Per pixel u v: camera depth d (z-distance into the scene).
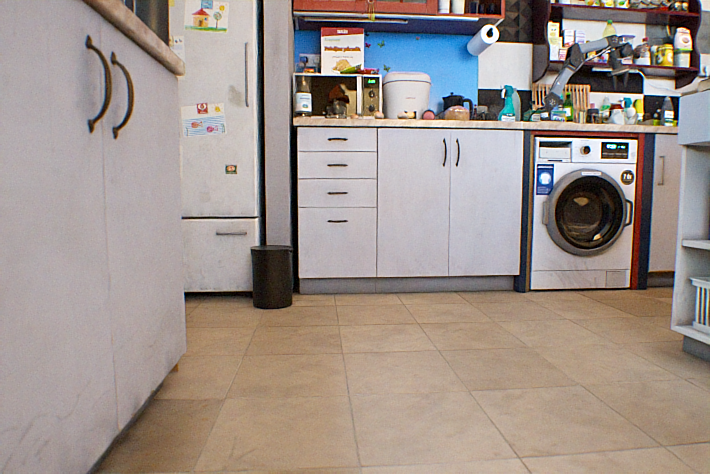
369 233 2.419
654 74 2.992
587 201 2.868
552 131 2.456
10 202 0.544
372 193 2.401
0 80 0.523
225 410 1.156
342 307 2.208
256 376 1.376
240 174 2.276
